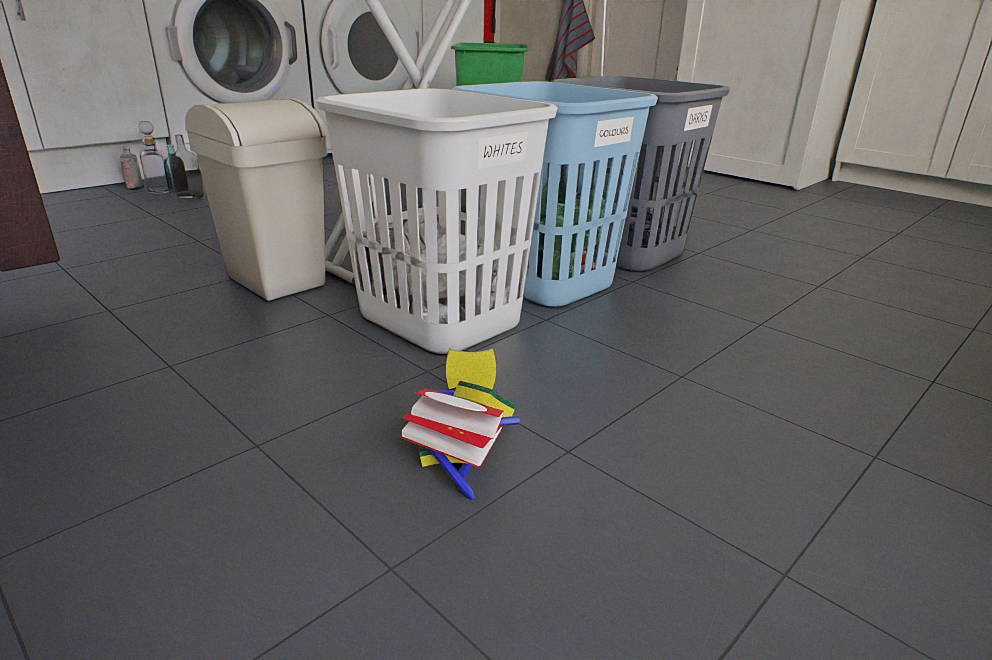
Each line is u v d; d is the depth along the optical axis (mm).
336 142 1235
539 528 857
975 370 1285
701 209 2324
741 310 1521
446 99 1418
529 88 1639
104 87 2256
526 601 750
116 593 745
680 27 3409
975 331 1450
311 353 1276
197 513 866
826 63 2410
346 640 697
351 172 1237
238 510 873
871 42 2534
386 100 1355
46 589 747
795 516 891
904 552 836
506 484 936
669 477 960
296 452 990
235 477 934
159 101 2394
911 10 2421
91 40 2184
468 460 919
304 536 833
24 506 869
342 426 1055
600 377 1221
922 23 2410
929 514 902
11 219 1386
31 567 776
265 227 1406
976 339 1413
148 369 1203
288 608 732
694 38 2728
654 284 1656
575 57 3813
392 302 1308
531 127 1179
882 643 712
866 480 966
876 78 2566
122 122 2331
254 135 1323
